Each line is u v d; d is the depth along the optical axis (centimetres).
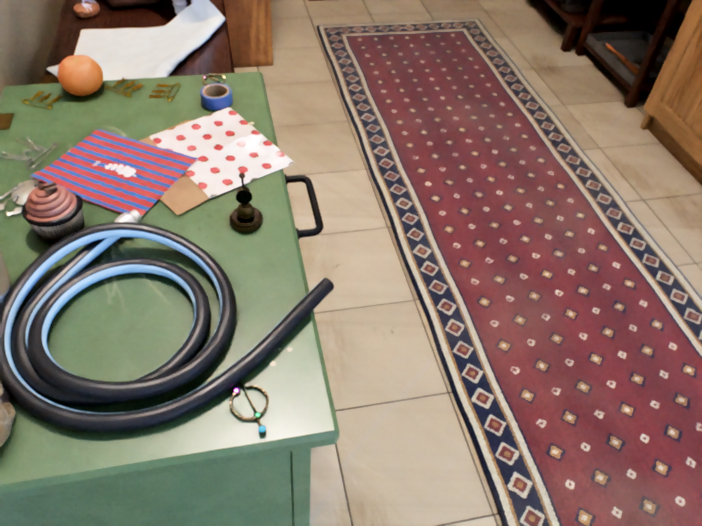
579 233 158.8
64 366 58.9
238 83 97.6
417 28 238.5
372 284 143.7
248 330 63.0
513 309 139.3
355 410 119.9
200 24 131.5
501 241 155.3
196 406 55.3
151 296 65.6
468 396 121.9
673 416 121.4
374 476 110.4
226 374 57.0
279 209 76.6
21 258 68.6
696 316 139.7
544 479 110.8
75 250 69.9
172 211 75.3
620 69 208.2
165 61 116.7
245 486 60.8
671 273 149.2
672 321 138.9
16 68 115.8
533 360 129.5
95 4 133.9
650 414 121.5
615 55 218.1
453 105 200.5
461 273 146.6
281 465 59.1
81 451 52.9
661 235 160.8
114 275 67.0
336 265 147.5
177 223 73.8
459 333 133.1
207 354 58.3
